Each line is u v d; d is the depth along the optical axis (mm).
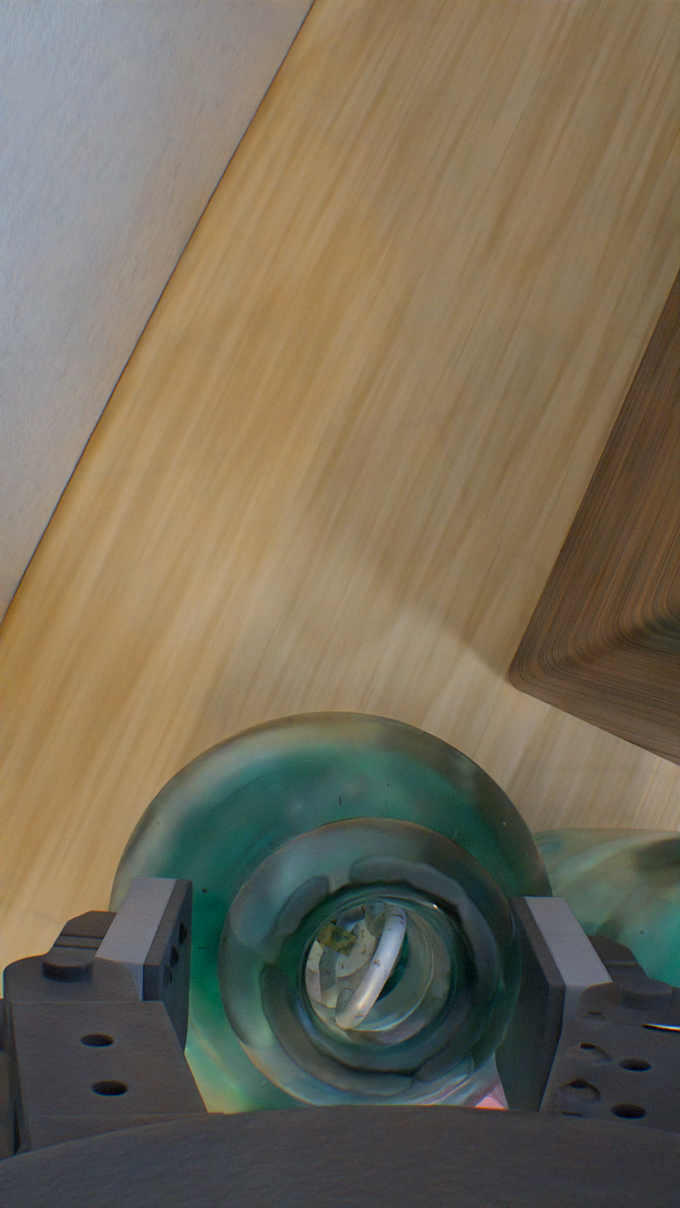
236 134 332
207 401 327
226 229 334
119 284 283
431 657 324
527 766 322
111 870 310
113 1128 83
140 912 158
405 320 335
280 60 342
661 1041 109
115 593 319
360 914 181
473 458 331
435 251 338
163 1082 97
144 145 248
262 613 322
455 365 334
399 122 342
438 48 346
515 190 342
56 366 261
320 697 320
